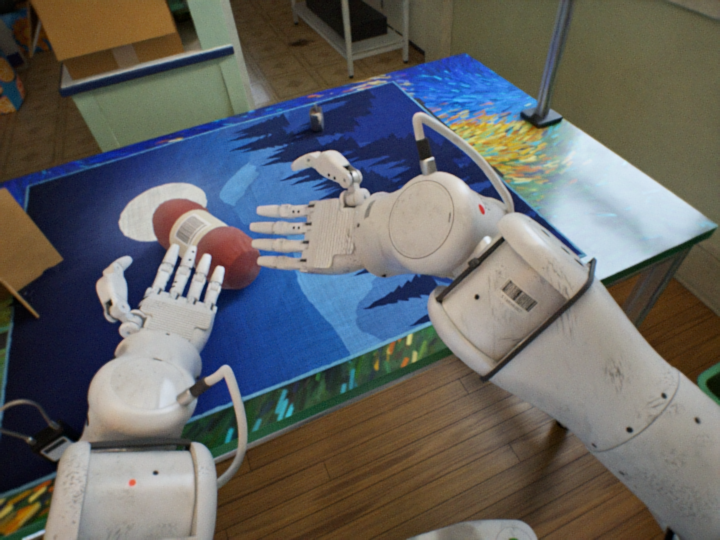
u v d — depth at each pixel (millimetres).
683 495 262
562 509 1122
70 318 651
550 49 814
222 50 1110
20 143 2529
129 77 1066
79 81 1042
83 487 265
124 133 1164
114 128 1146
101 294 437
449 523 1121
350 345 589
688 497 261
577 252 669
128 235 764
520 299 292
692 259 1498
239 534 1136
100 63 1048
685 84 1337
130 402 320
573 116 1801
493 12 2025
